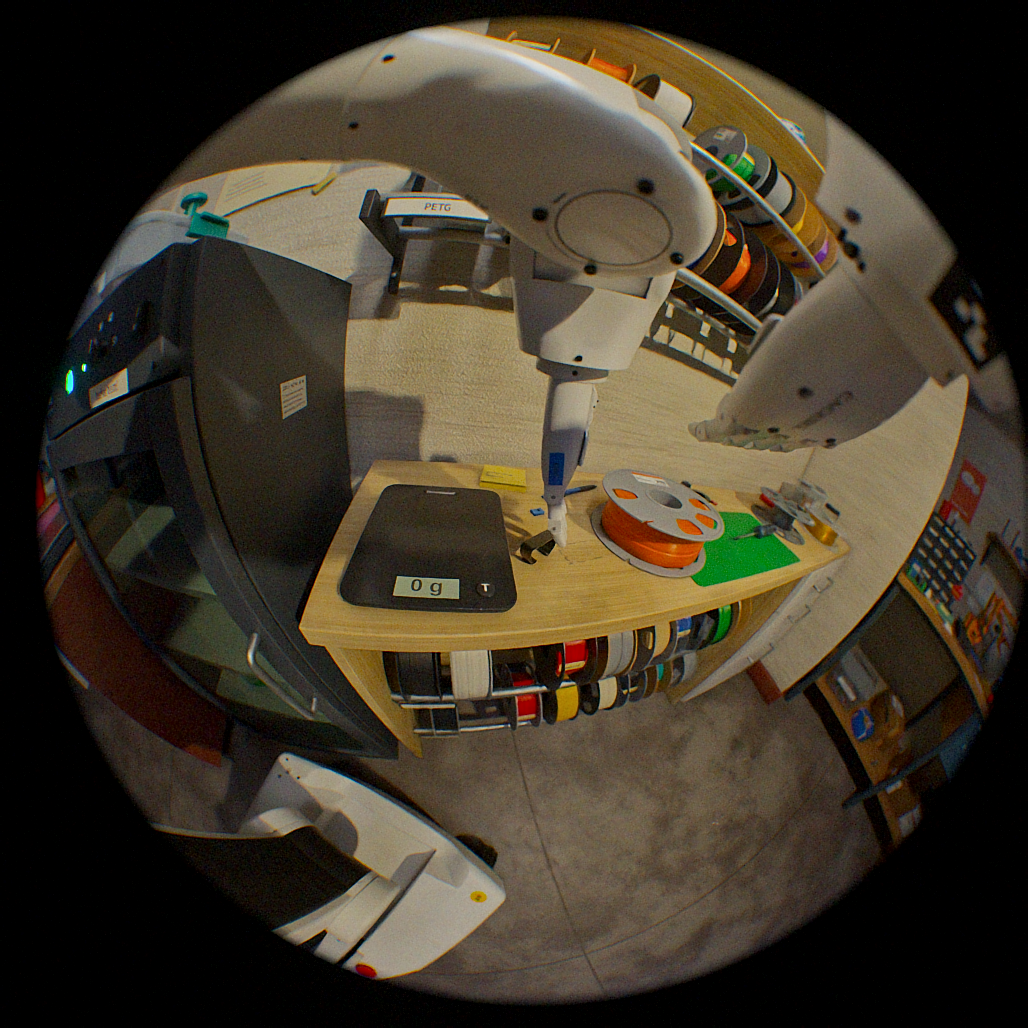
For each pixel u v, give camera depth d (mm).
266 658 208
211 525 122
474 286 376
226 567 139
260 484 193
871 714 480
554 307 138
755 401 84
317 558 335
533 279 127
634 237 73
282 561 237
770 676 930
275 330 162
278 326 165
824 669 736
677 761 707
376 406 449
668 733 817
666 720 869
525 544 314
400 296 353
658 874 305
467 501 382
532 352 163
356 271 301
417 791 531
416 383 448
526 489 483
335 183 170
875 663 667
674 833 444
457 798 545
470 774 627
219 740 286
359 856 188
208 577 136
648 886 267
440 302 378
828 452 769
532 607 274
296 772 267
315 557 328
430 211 166
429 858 242
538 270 125
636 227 67
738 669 916
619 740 795
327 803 246
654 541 347
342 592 213
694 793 577
